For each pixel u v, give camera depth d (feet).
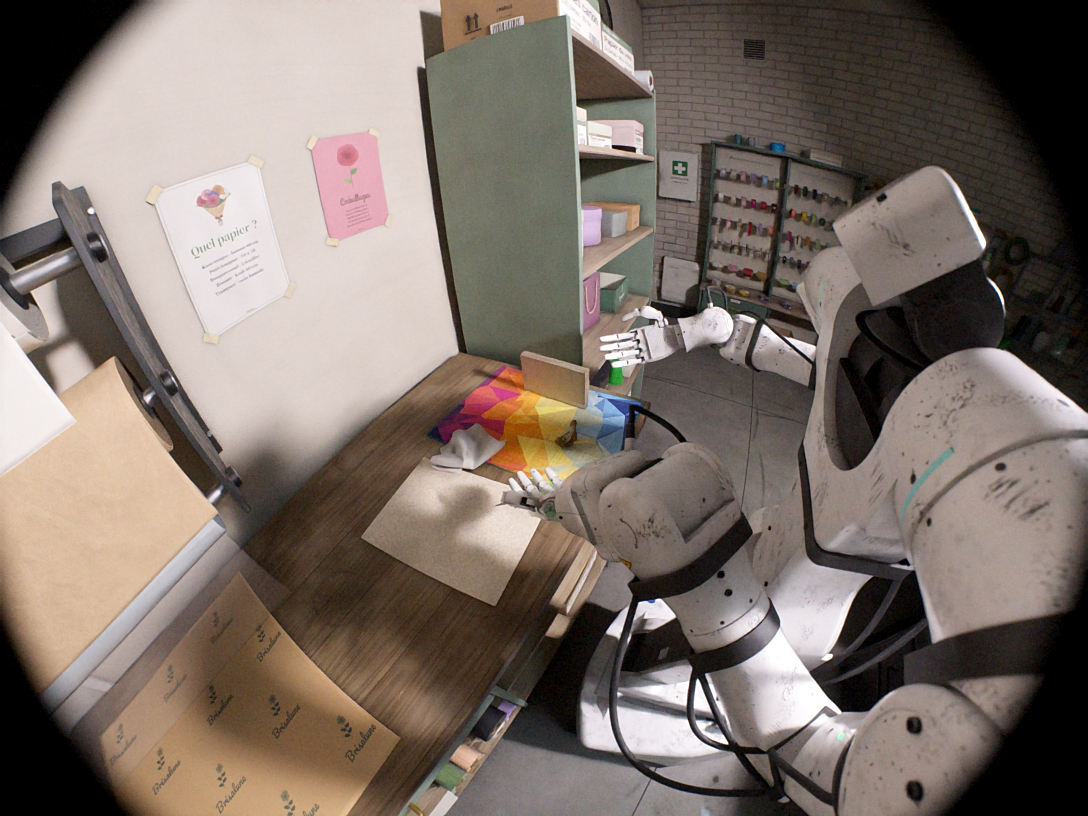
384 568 1.803
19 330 0.307
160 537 0.752
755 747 0.538
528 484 1.805
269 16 0.851
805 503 0.764
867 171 4.737
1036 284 2.994
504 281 2.952
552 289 2.772
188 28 0.589
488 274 2.986
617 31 4.287
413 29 1.639
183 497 0.844
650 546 0.764
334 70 1.389
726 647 0.668
